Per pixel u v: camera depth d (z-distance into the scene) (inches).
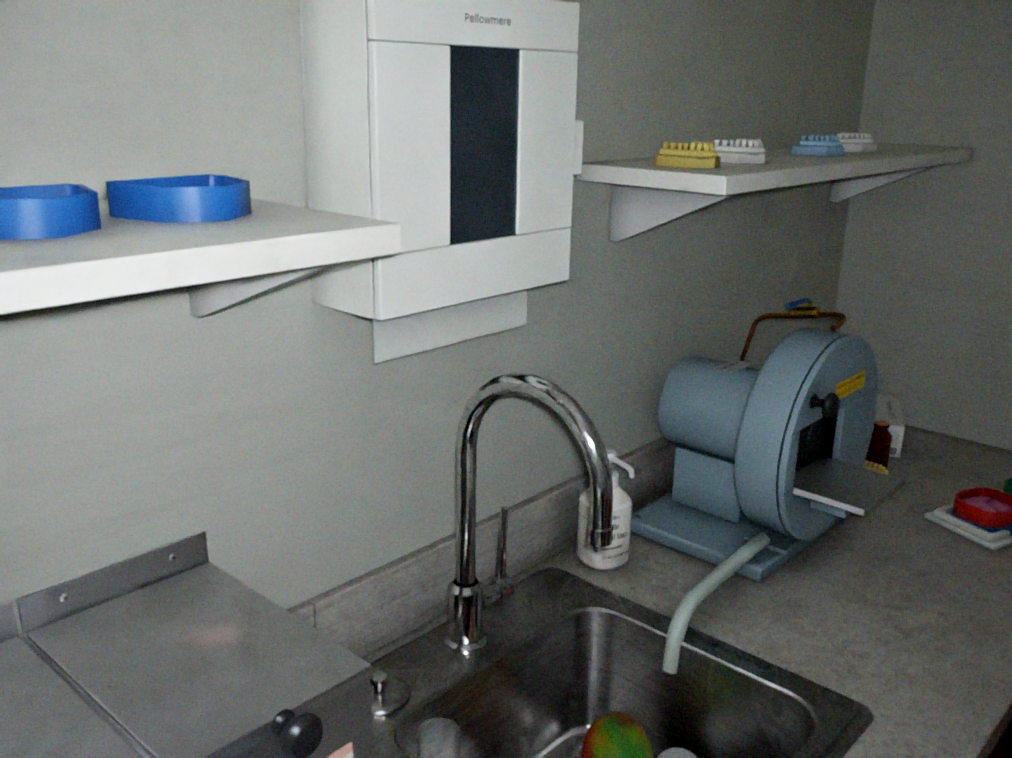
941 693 41.55
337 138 34.14
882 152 60.63
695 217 57.65
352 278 35.31
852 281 75.55
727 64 56.51
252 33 32.94
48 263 19.79
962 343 70.86
